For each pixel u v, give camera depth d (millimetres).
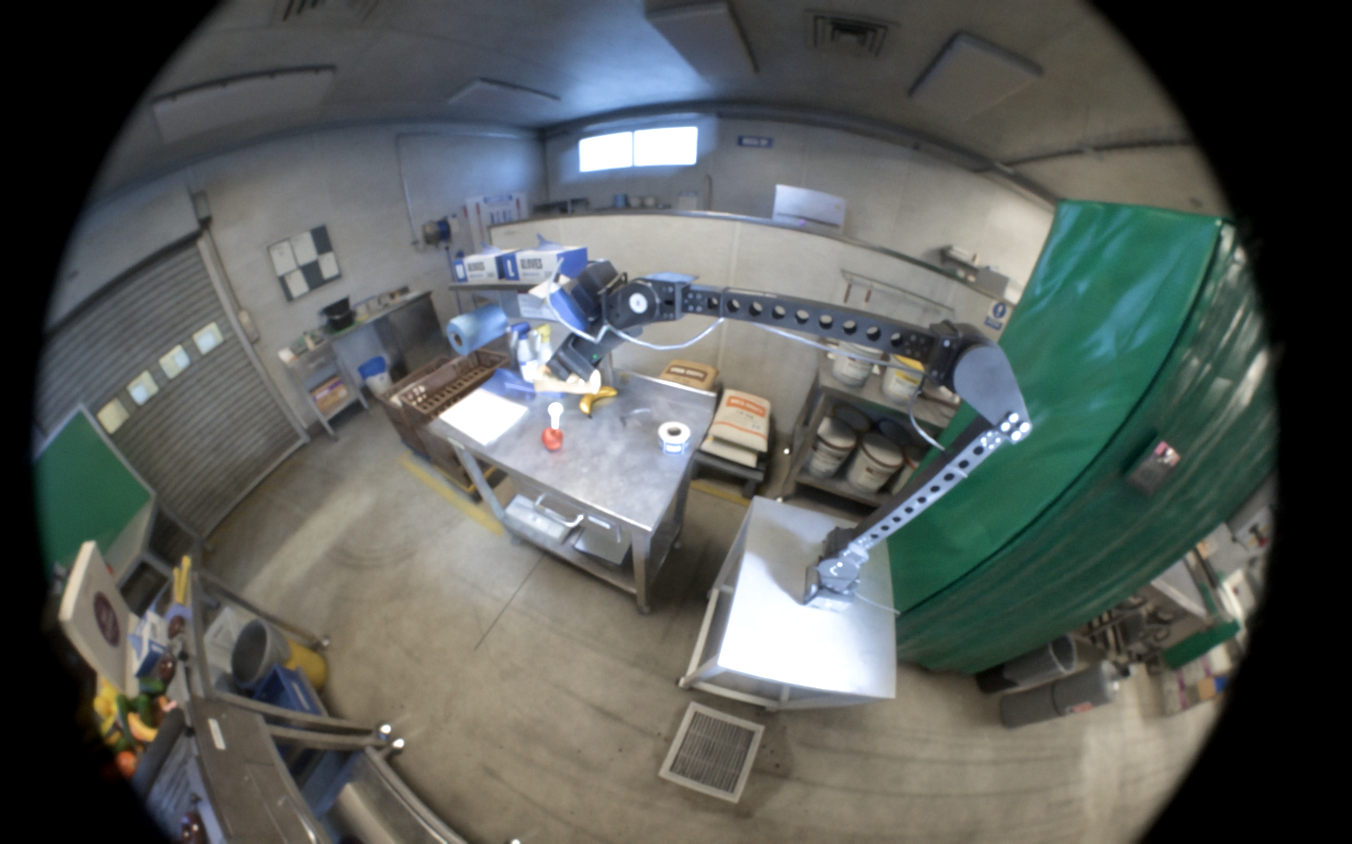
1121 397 161
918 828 411
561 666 1072
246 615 786
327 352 1749
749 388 1974
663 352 2084
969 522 560
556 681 1023
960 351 202
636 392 1054
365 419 2311
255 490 1505
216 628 516
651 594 1341
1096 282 184
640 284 332
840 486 1508
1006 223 1659
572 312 428
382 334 2459
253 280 1101
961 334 193
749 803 663
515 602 1267
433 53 790
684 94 2169
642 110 2655
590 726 898
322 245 1579
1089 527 256
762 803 657
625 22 914
